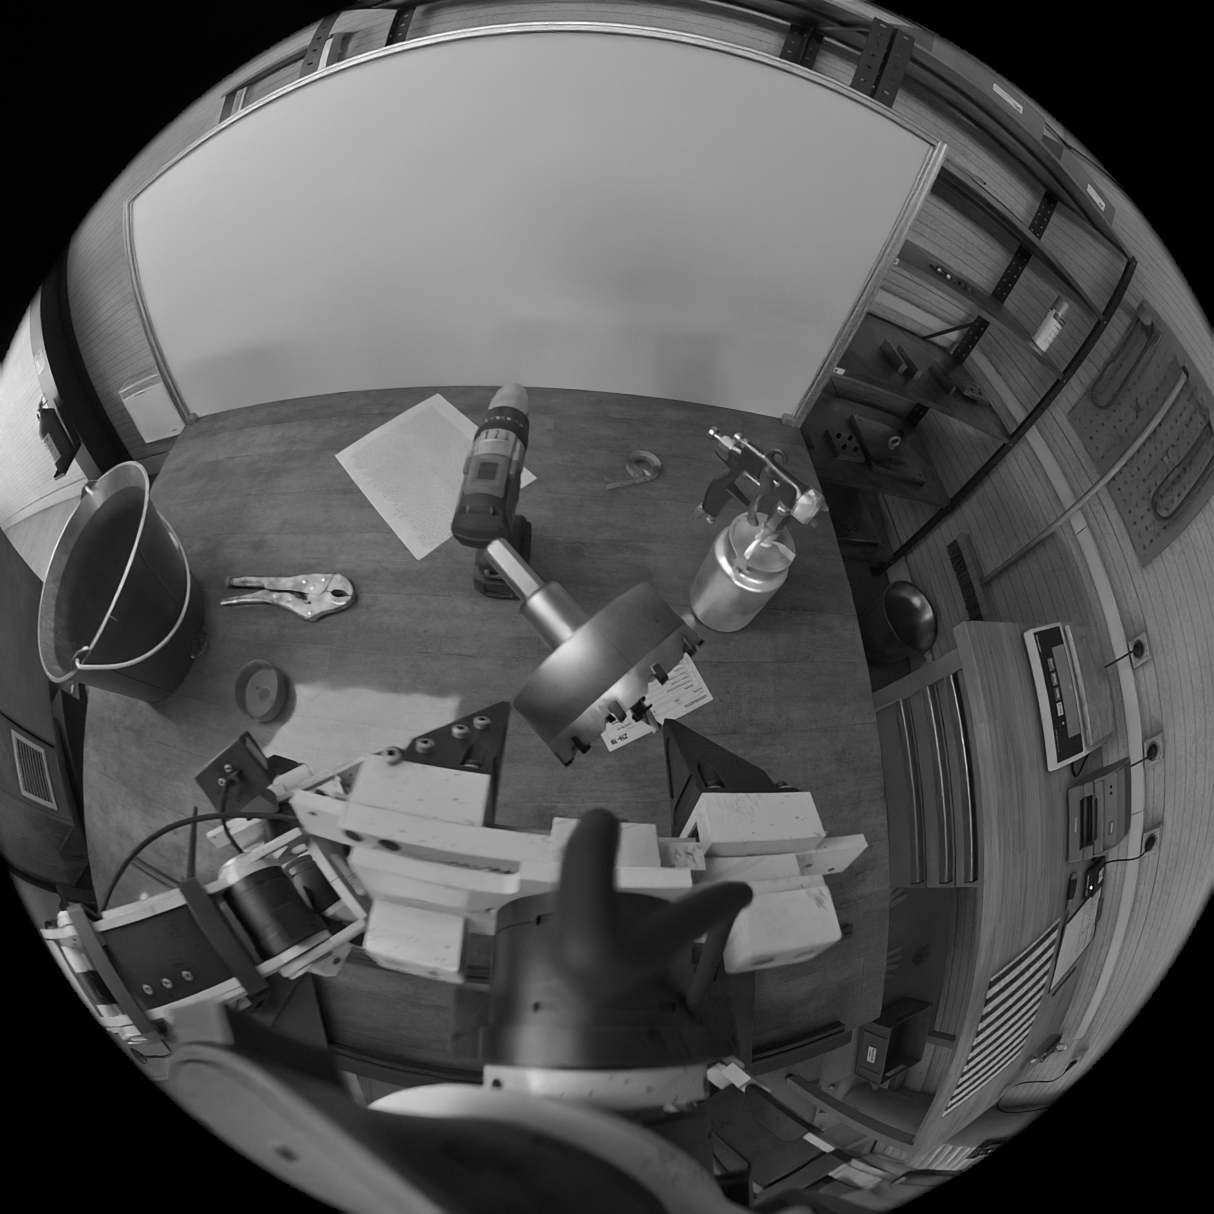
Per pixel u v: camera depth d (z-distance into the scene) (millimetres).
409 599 586
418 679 545
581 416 769
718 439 467
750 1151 125
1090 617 840
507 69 231
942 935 1072
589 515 682
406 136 307
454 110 286
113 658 297
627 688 167
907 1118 469
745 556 492
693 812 154
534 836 124
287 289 490
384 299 570
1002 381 1083
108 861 284
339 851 272
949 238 853
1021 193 481
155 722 429
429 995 379
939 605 1595
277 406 700
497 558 212
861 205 413
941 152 247
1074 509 839
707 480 748
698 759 176
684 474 746
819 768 573
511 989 85
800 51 311
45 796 302
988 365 1131
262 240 380
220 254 358
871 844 534
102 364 772
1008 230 646
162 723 432
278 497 617
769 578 522
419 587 595
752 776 166
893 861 907
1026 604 1132
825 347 687
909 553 1785
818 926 103
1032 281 767
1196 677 347
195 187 183
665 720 212
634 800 526
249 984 128
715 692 598
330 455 665
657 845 118
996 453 1166
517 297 610
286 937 171
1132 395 503
